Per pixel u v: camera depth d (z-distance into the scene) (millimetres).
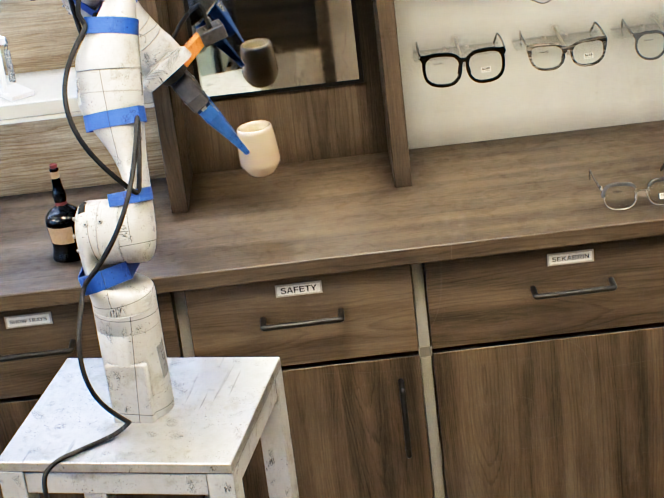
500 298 2768
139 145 2332
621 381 2840
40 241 2892
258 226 2850
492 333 2793
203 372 2579
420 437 2866
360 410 2840
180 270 2719
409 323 2779
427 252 2707
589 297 2774
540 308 2778
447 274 2746
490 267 2745
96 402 2528
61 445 2421
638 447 2893
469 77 3053
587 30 3027
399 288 2753
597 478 2914
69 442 2427
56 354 2733
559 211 2773
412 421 2853
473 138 3101
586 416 2864
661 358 2826
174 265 2740
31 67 3010
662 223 2705
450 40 3024
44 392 2575
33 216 3000
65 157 3081
